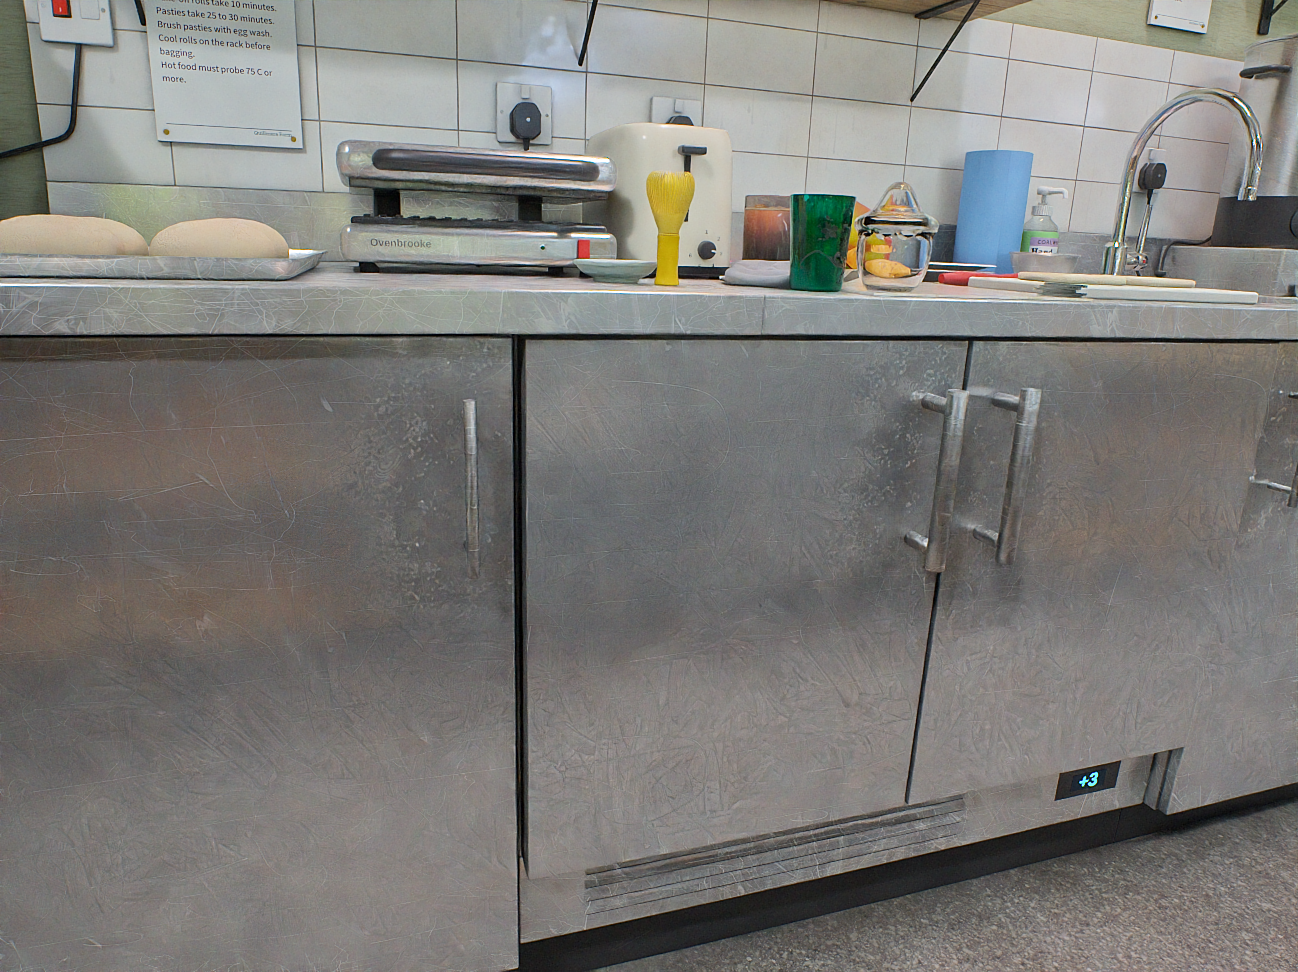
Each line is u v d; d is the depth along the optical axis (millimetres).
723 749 995
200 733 805
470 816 924
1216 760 1324
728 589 937
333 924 907
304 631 811
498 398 809
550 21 1308
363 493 793
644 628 916
